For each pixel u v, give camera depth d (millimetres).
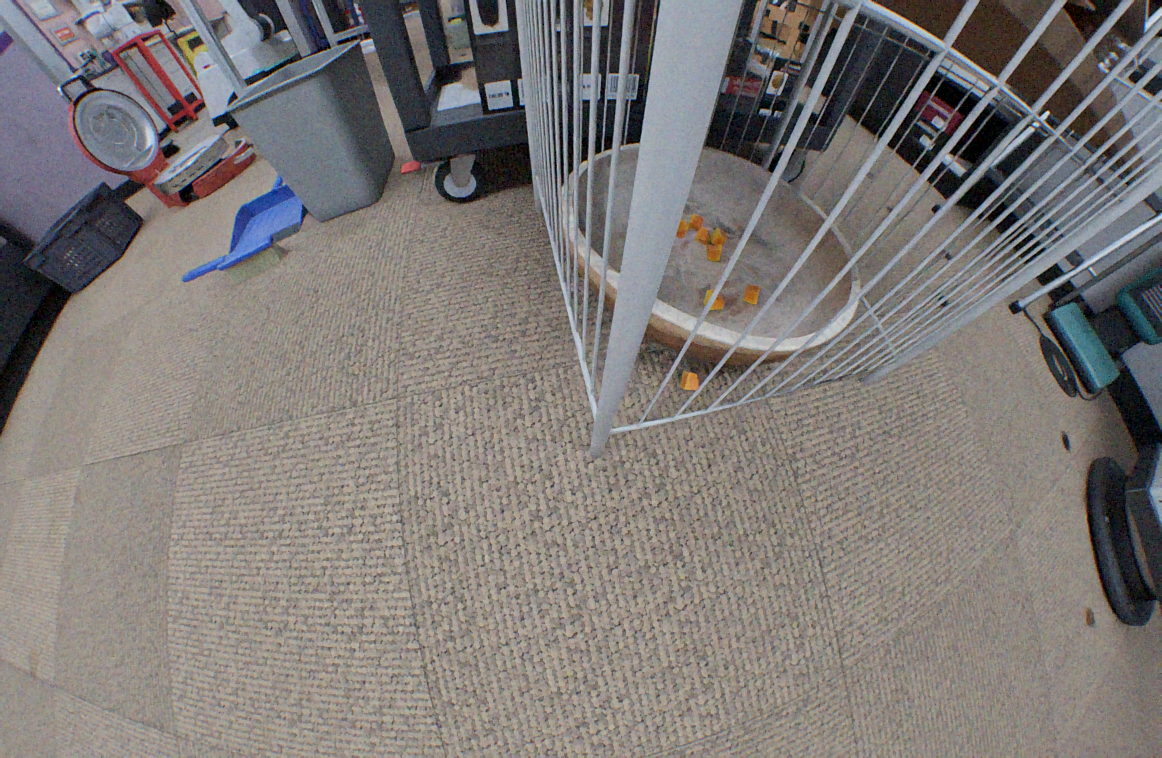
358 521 340
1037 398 425
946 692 223
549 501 361
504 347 442
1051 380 449
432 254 519
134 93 1092
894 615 284
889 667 255
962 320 248
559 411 406
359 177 520
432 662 278
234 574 291
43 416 349
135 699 171
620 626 304
